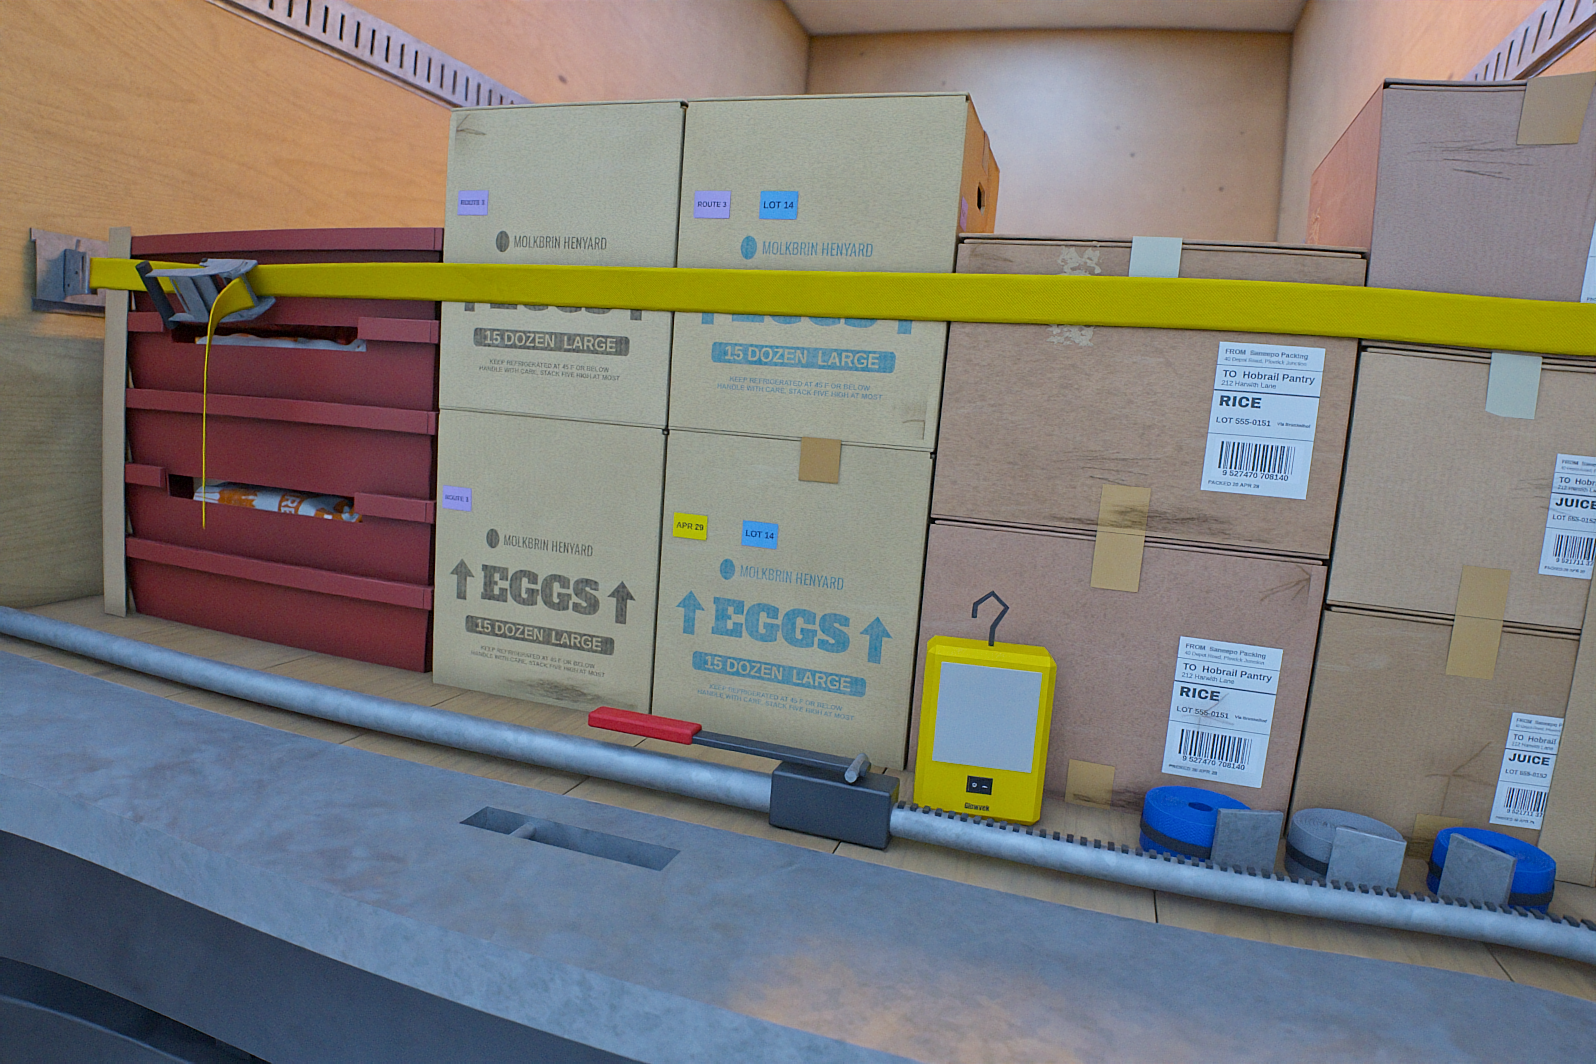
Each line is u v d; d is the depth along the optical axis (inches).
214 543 57.08
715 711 46.81
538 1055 30.77
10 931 39.29
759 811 38.51
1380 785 38.10
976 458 41.63
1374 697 37.85
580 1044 30.20
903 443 42.54
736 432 44.91
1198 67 171.03
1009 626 41.99
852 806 35.91
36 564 58.98
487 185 47.46
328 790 37.13
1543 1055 25.32
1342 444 37.29
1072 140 179.16
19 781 34.39
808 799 36.42
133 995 37.26
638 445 46.52
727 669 46.35
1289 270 37.23
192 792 35.42
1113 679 40.90
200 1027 36.12
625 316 45.96
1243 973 29.04
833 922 30.60
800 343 43.45
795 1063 25.25
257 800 35.51
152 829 32.11
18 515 57.47
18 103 54.89
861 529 43.51
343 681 50.69
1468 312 35.10
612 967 27.20
